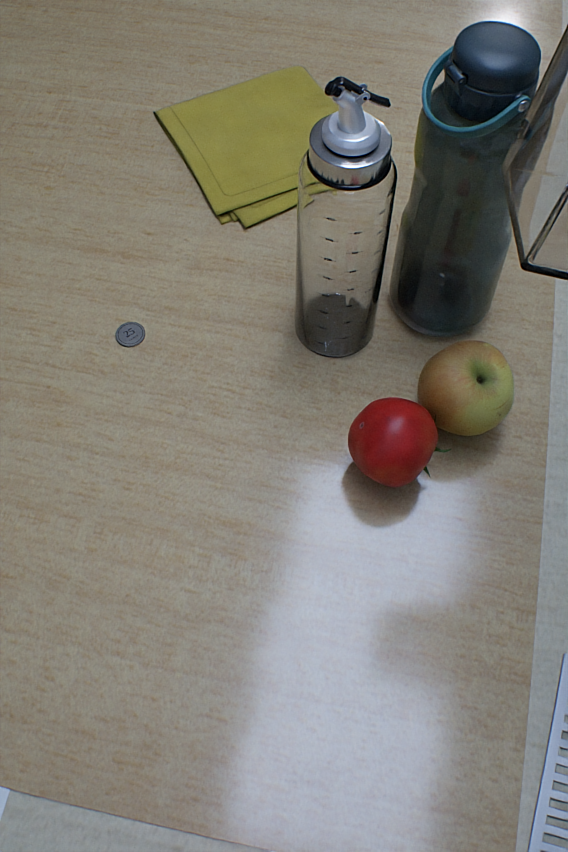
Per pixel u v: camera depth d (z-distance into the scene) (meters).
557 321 0.730
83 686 0.587
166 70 0.892
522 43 0.513
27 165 0.828
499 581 0.618
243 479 0.661
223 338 0.724
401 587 0.618
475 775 0.554
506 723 0.570
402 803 0.547
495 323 0.728
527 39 0.516
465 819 0.541
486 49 0.510
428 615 0.607
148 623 0.608
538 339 0.719
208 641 0.601
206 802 0.549
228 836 0.539
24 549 0.636
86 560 0.631
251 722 0.574
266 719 0.575
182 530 0.642
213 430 0.682
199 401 0.695
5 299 0.749
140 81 0.884
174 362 0.714
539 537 0.634
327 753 0.563
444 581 0.619
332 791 0.551
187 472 0.665
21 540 0.640
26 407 0.695
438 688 0.582
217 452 0.673
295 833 0.539
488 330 0.724
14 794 0.554
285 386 0.701
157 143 0.838
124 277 0.758
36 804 0.551
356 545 0.634
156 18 0.936
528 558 0.626
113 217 0.792
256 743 0.567
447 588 0.617
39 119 0.860
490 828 0.538
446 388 0.623
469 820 0.540
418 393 0.653
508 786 0.550
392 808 0.545
